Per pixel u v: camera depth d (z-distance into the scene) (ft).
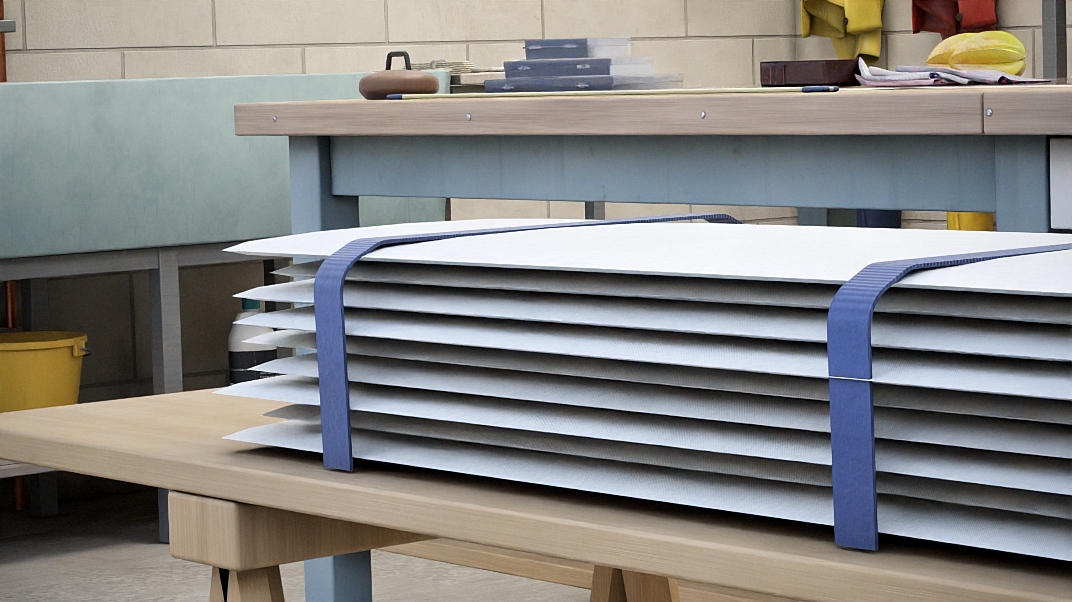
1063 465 3.823
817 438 4.173
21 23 17.772
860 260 4.159
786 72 11.376
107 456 5.328
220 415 5.765
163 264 16.205
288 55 19.152
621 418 4.489
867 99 9.612
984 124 9.222
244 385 5.184
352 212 12.578
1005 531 3.837
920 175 9.796
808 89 10.210
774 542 4.045
